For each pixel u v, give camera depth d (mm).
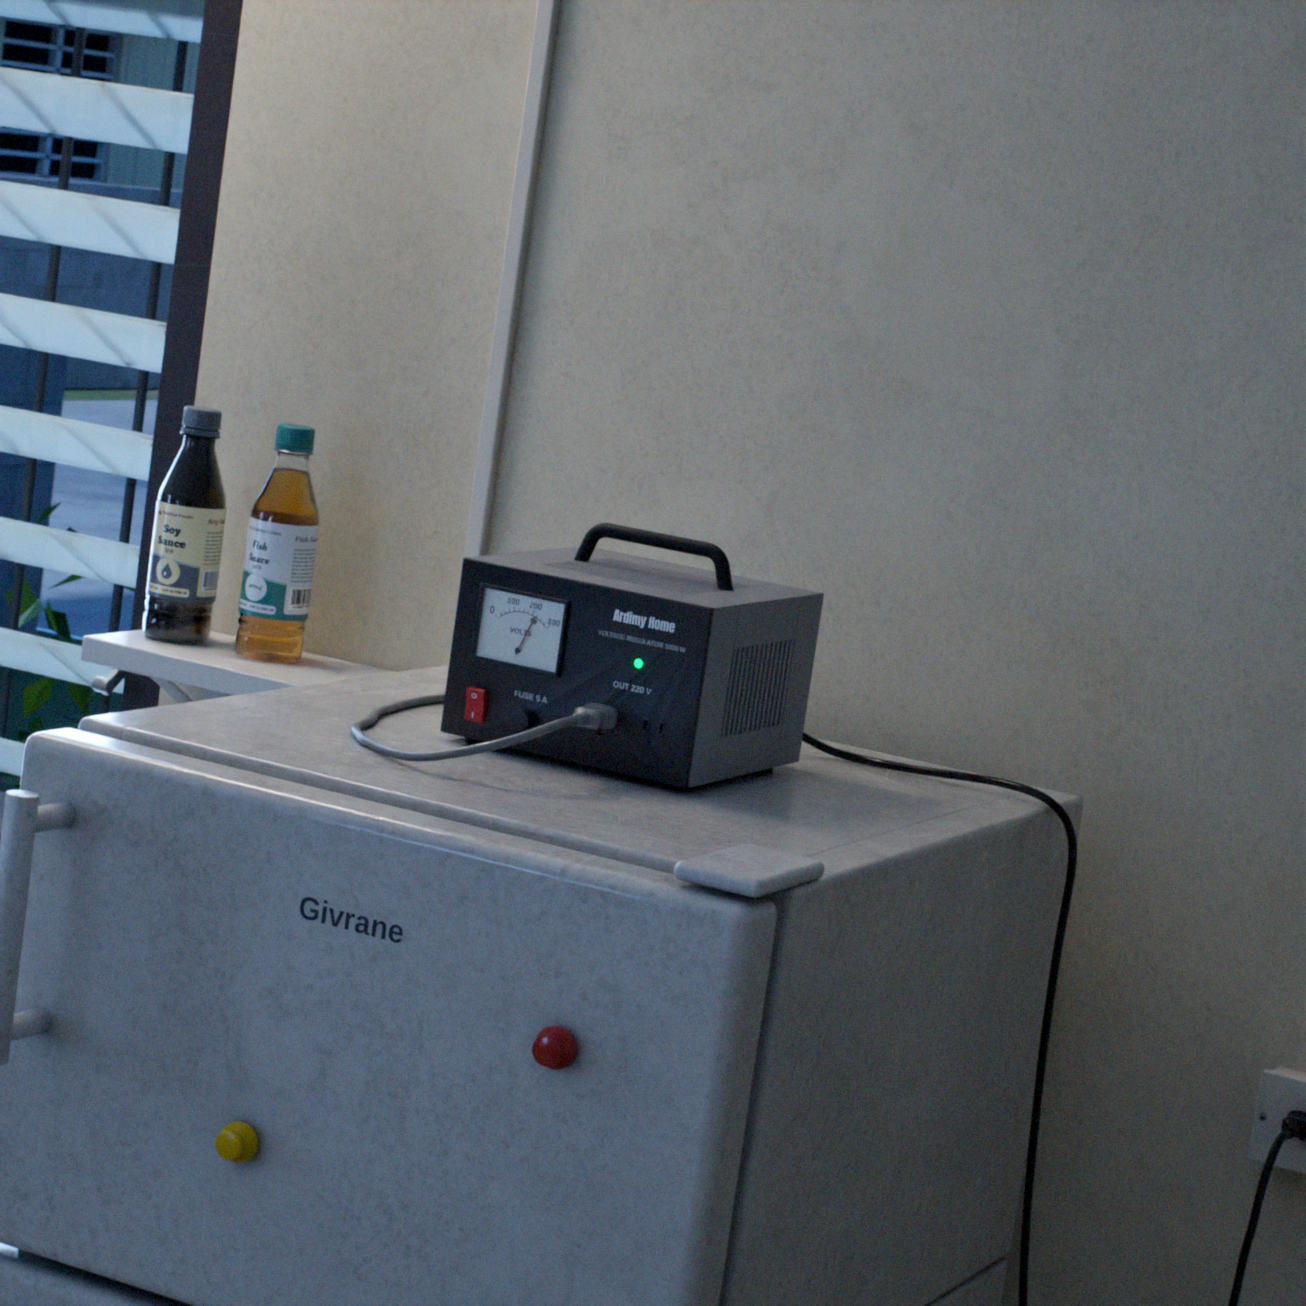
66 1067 2323
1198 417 2602
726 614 2392
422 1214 2204
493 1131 2176
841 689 2751
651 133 2789
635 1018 2124
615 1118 2136
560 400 2845
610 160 2808
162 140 3126
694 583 2488
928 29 2676
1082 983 2677
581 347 2833
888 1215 2406
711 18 2758
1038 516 2665
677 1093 2115
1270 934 2607
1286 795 2593
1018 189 2652
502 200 2855
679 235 2785
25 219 3175
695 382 2788
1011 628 2682
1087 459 2644
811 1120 2240
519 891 2154
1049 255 2645
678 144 2779
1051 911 2595
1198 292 2594
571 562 2514
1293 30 2547
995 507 2680
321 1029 2228
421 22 2877
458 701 2465
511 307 2846
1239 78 2568
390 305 2911
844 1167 2310
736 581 2534
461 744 2470
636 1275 2137
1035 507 2665
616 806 2321
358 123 2912
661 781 2397
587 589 2411
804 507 2753
